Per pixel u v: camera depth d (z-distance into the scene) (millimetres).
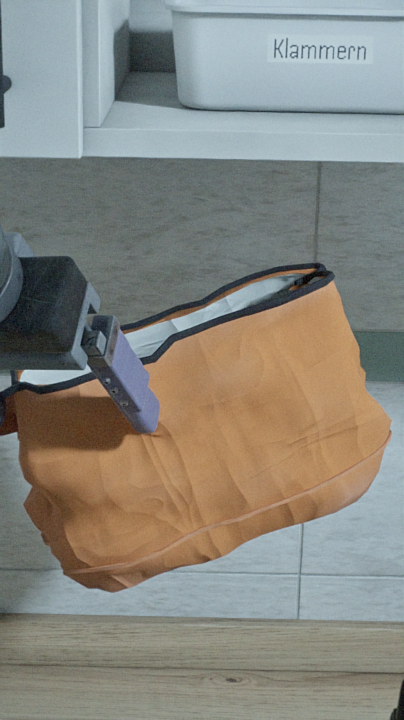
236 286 862
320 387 800
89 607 1204
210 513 805
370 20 804
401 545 1179
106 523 798
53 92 734
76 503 792
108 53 810
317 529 1174
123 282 1097
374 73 818
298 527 1174
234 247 1085
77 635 1195
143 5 1010
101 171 1064
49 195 1072
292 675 1200
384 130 773
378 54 813
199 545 808
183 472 793
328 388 801
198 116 811
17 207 1075
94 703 1152
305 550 1182
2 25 722
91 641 1197
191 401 789
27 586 1197
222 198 1071
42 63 729
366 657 1200
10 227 1081
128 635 1194
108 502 788
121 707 1147
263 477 798
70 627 1192
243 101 827
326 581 1192
